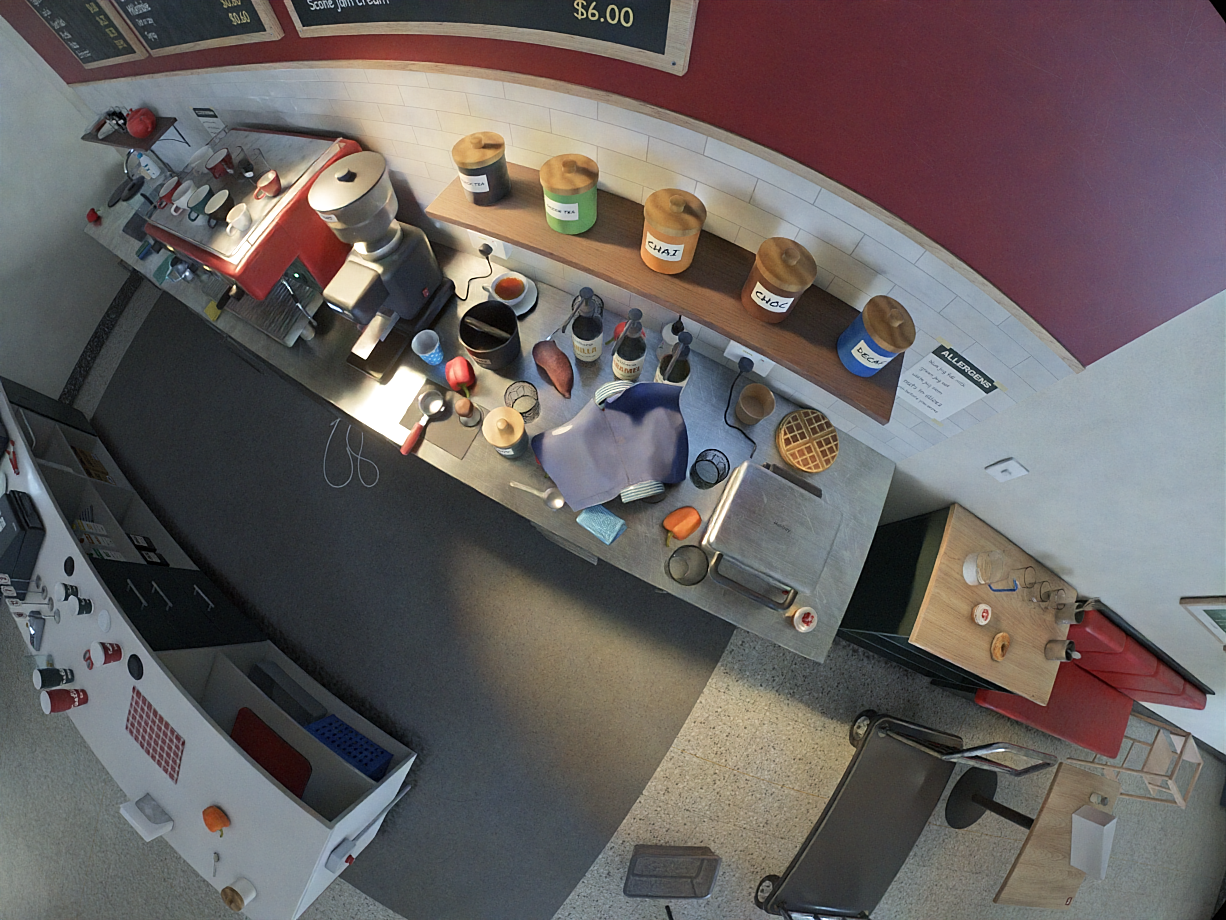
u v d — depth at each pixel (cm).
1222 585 55.8
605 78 59.5
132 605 113.1
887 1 28.8
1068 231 37.8
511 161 89.2
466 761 180.3
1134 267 33.3
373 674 188.9
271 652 177.5
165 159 152.5
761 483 108.3
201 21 56.5
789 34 39.6
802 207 67.3
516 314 129.5
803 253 68.6
